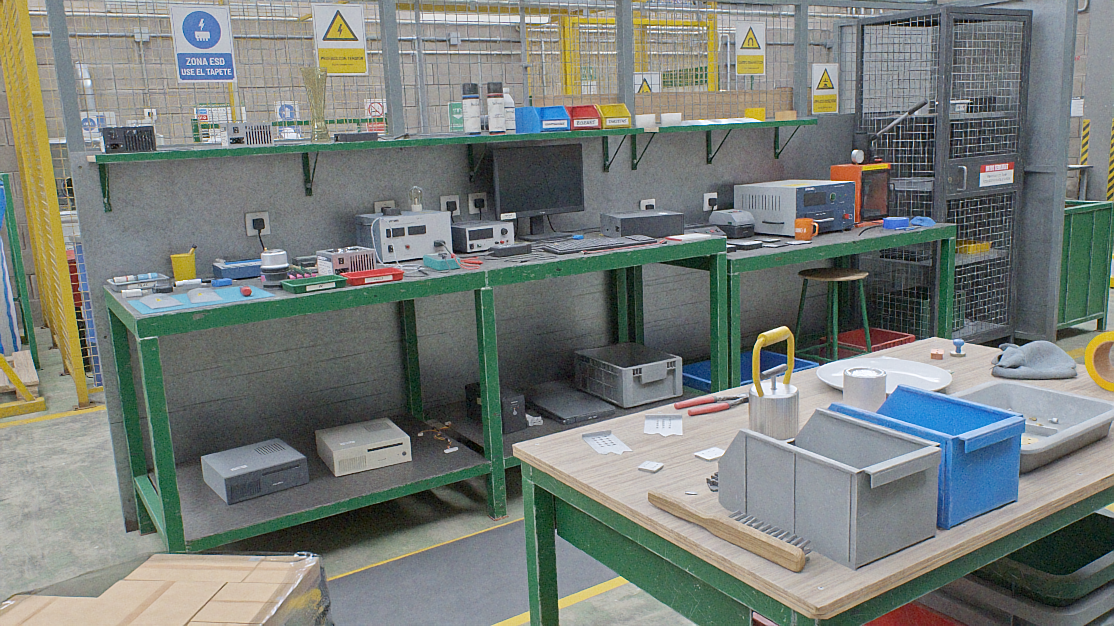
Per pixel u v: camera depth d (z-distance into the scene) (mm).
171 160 3148
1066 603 1582
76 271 5511
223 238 3278
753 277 4739
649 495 1278
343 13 3415
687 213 4436
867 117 4998
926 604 1769
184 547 2634
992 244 5245
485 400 3129
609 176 4154
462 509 3314
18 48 5215
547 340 4100
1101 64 8601
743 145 4569
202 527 2726
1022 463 1322
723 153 4505
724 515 1241
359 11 3447
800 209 4178
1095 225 5223
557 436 1592
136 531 3258
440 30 8649
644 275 4347
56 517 3417
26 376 5004
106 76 7195
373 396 3682
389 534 3134
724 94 4562
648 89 6494
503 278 3079
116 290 2908
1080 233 5167
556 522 1580
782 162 4733
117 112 7274
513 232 3544
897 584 1069
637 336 4304
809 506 1122
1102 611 1601
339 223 3502
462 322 3853
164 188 3148
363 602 2663
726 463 1247
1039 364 1862
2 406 4741
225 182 3254
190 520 2781
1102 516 1788
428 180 3676
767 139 4652
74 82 2961
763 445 1178
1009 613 1649
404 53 8490
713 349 3693
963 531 1160
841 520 1080
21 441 4341
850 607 1027
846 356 4561
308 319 3491
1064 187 4841
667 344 4487
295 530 3203
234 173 3266
